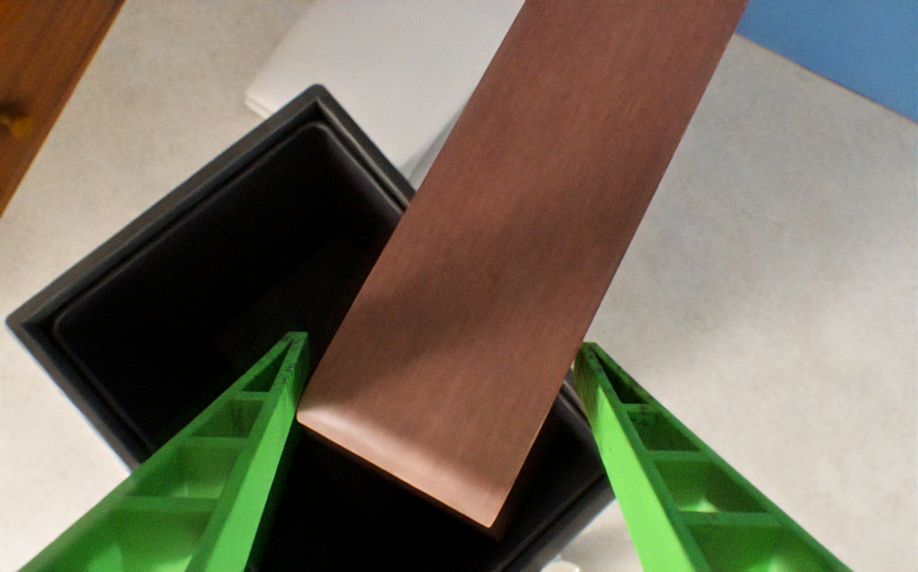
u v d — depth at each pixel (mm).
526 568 327
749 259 712
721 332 699
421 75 651
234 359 620
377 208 400
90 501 615
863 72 714
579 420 356
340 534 506
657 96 133
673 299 698
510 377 122
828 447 696
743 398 693
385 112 643
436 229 129
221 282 489
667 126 131
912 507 698
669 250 704
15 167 866
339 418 123
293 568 370
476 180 131
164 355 460
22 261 634
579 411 355
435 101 650
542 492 381
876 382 710
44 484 612
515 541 351
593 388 126
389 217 389
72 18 840
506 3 671
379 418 121
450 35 660
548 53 137
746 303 706
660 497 92
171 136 663
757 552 89
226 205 368
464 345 124
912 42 647
